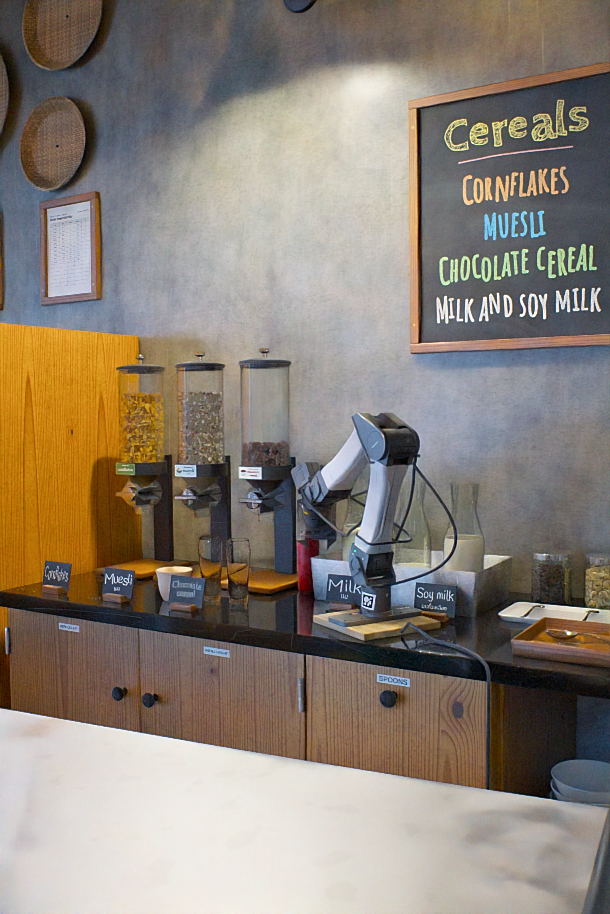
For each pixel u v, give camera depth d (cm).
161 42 270.7
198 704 197.9
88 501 261.8
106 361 267.3
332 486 194.0
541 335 213.7
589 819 72.0
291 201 249.1
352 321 240.9
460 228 223.0
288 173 249.2
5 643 228.9
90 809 74.9
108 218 284.7
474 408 224.1
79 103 289.3
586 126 205.8
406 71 229.5
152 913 58.9
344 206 240.6
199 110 264.3
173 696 201.6
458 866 64.8
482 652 164.8
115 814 74.0
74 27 288.3
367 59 235.1
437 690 167.9
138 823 72.3
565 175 208.9
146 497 250.9
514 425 219.0
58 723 96.2
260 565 259.9
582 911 58.5
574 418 211.3
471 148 220.5
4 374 234.7
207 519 269.2
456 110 222.1
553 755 195.5
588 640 169.1
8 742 90.5
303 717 183.7
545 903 59.6
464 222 222.4
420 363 231.2
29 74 300.9
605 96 203.2
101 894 61.3
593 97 204.7
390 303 234.8
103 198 285.5
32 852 67.3
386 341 235.9
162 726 203.7
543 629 177.2
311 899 60.6
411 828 71.1
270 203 252.8
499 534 222.1
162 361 275.6
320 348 246.4
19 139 304.6
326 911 59.1
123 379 273.7
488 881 62.6
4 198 309.6
